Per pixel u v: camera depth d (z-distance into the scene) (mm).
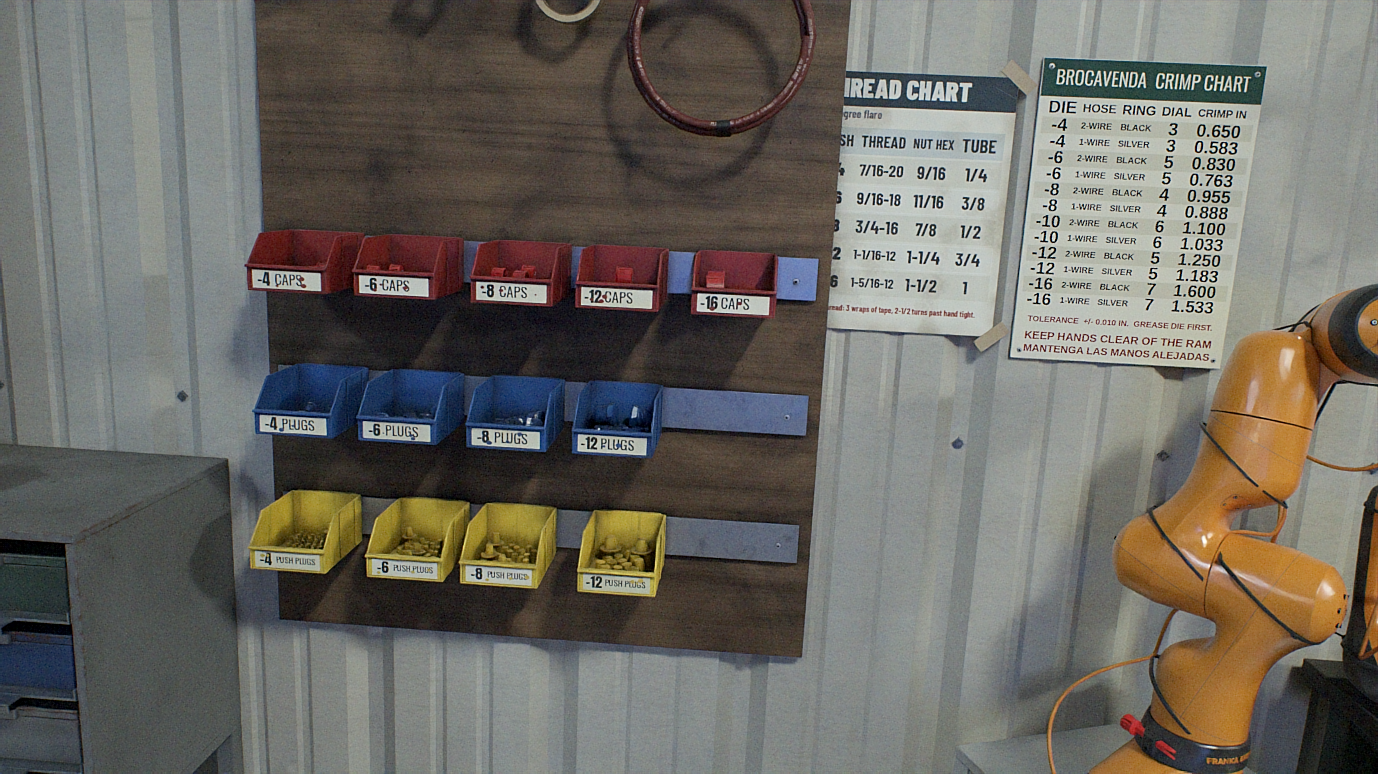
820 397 1452
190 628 1470
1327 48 1334
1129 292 1408
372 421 1350
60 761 1288
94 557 1240
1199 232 1385
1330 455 1441
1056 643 1526
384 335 1476
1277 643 1117
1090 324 1420
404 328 1472
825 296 1422
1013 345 1434
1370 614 1164
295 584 1567
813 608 1543
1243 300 1406
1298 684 1514
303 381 1484
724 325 1440
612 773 1621
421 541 1502
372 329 1476
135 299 1513
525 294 1302
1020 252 1413
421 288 1309
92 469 1459
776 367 1447
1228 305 1403
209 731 1541
